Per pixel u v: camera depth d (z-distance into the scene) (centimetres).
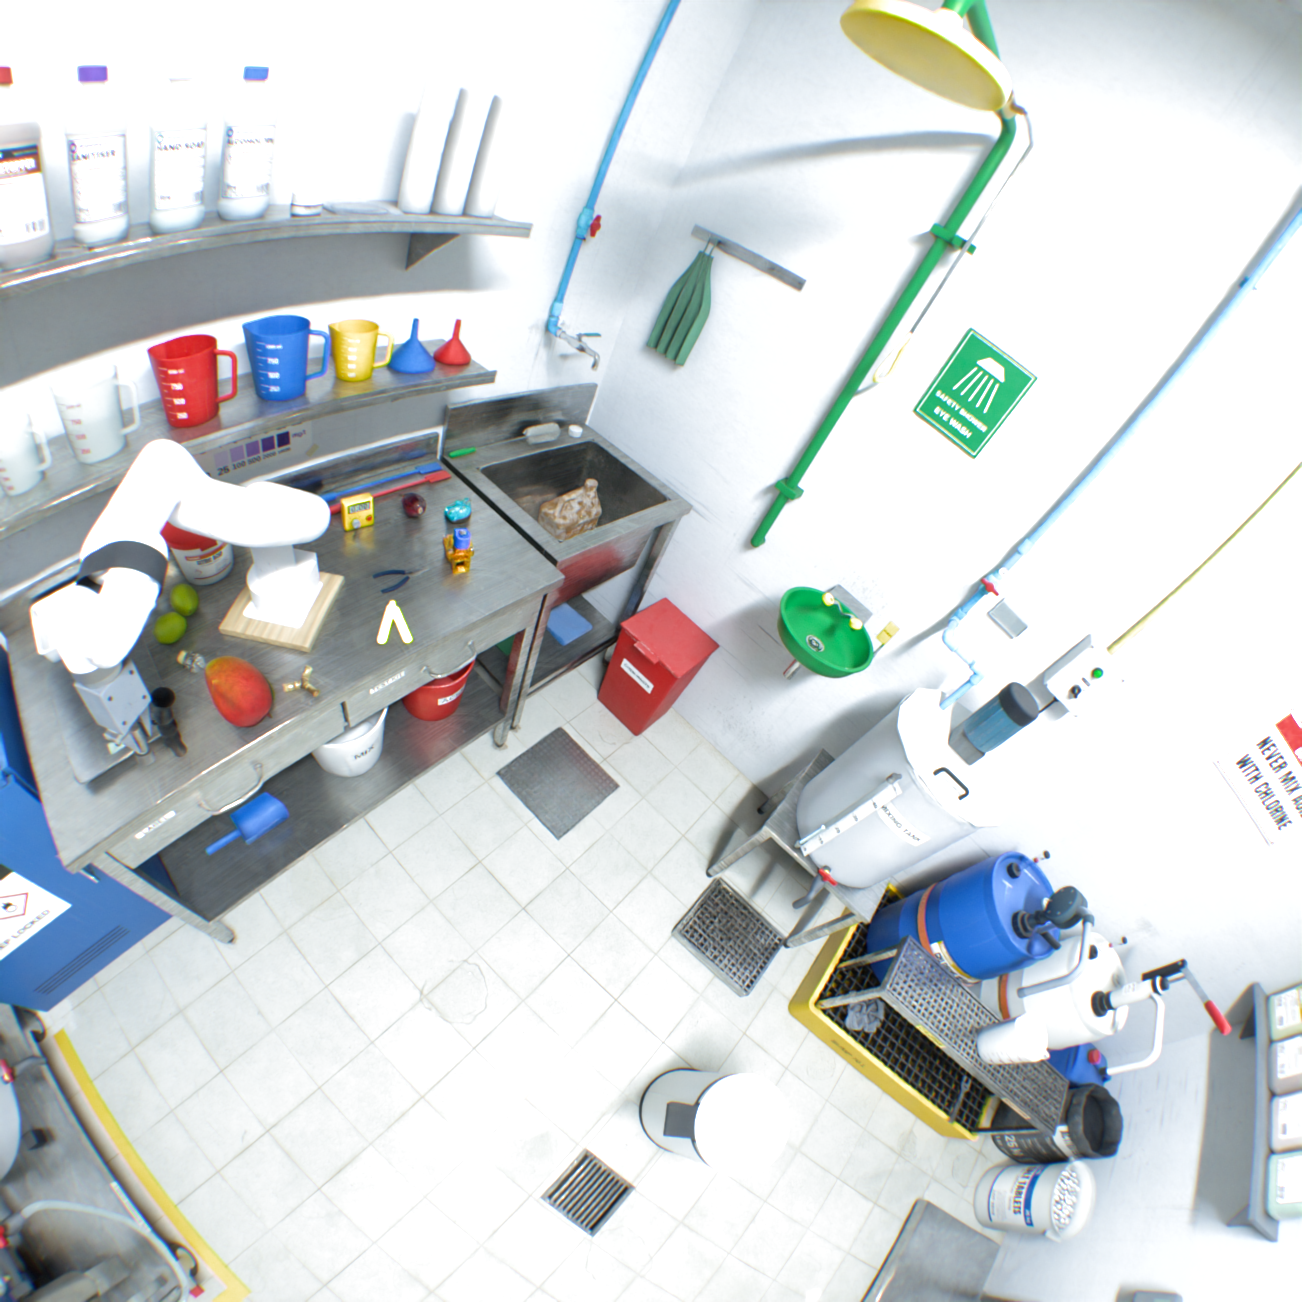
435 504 127.2
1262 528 76.9
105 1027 84.1
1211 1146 91.9
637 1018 151.8
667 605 198.6
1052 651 125.5
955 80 39.7
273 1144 90.7
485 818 172.6
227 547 87.7
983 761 130.5
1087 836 139.9
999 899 136.7
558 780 191.3
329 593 98.2
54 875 63.9
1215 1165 84.9
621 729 215.0
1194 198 52.6
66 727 59.1
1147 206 60.4
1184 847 118.7
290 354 71.2
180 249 40.2
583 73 72.9
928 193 87.5
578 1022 144.9
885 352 115.7
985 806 120.2
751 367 138.8
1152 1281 69.1
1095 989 129.4
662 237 130.4
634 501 176.6
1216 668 96.9
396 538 115.8
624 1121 130.9
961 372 106.7
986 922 133.9
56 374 46.0
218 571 88.2
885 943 169.0
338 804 134.5
